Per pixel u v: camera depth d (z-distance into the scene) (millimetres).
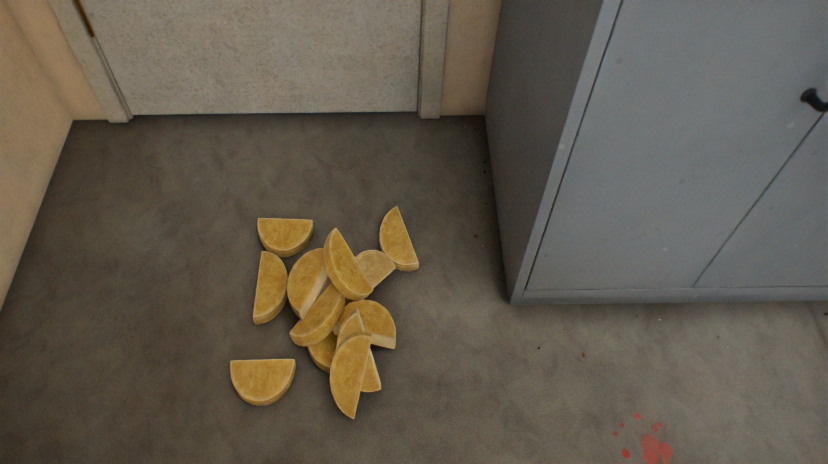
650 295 1109
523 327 1119
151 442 1001
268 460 986
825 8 636
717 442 1009
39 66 1260
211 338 1102
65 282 1163
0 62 1133
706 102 737
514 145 1065
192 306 1137
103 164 1323
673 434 1015
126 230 1229
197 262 1189
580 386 1059
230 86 1327
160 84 1318
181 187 1290
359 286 1080
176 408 1032
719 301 1149
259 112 1390
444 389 1054
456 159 1338
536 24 901
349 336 998
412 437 1008
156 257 1194
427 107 1373
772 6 632
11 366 1070
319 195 1281
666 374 1072
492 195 1285
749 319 1132
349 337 995
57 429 1011
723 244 988
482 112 1406
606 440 1009
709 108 745
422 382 1060
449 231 1234
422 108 1375
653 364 1082
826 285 1093
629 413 1034
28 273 1173
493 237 1227
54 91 1317
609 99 730
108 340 1098
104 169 1315
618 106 739
